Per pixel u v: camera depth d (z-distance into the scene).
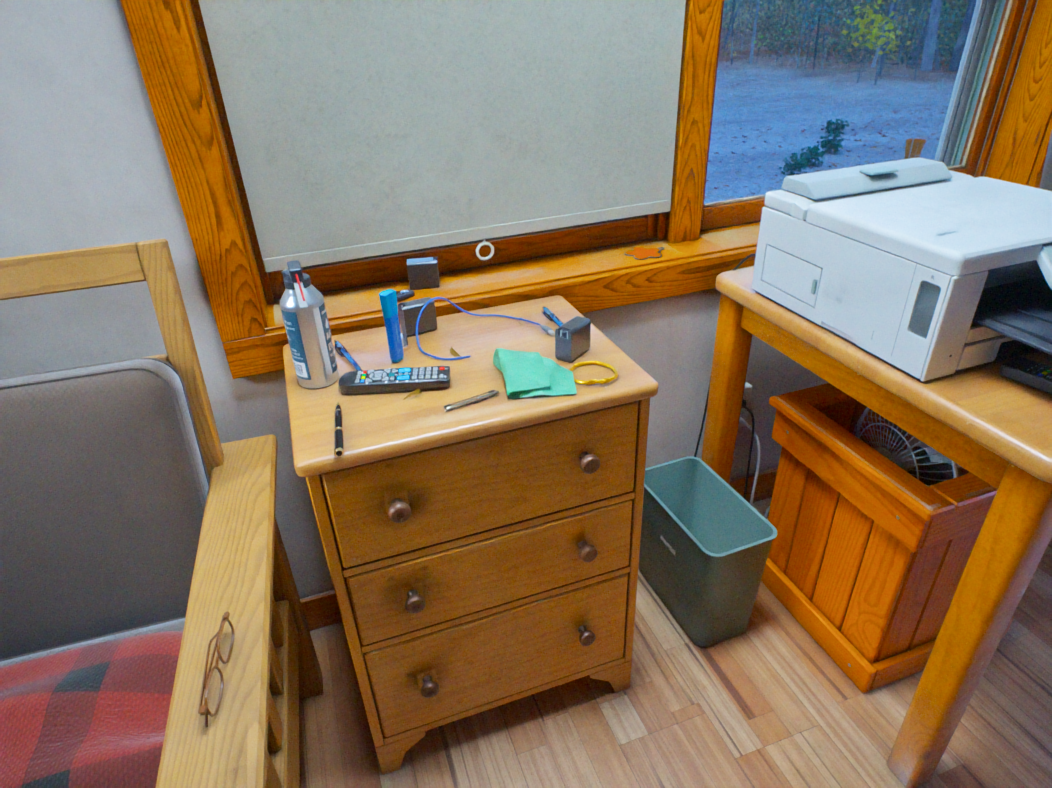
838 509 1.348
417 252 1.377
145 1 0.923
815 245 1.132
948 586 1.303
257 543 0.963
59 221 1.029
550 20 1.200
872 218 1.041
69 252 0.996
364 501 0.952
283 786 0.962
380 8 1.105
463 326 1.231
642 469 1.108
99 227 1.051
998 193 1.126
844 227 1.064
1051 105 1.578
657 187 1.428
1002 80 1.659
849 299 1.085
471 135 1.249
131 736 0.819
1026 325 0.938
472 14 1.154
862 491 1.251
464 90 1.208
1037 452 0.837
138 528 1.038
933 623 1.357
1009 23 1.593
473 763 1.282
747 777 1.234
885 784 1.211
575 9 1.205
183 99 0.992
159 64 0.962
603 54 1.259
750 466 1.836
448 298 1.300
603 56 1.260
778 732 1.306
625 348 1.503
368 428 0.947
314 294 0.994
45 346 1.107
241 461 1.143
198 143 1.025
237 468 1.126
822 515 1.398
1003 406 0.927
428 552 1.040
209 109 1.023
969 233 0.959
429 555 1.045
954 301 0.923
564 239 1.471
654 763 1.265
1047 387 0.944
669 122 1.367
